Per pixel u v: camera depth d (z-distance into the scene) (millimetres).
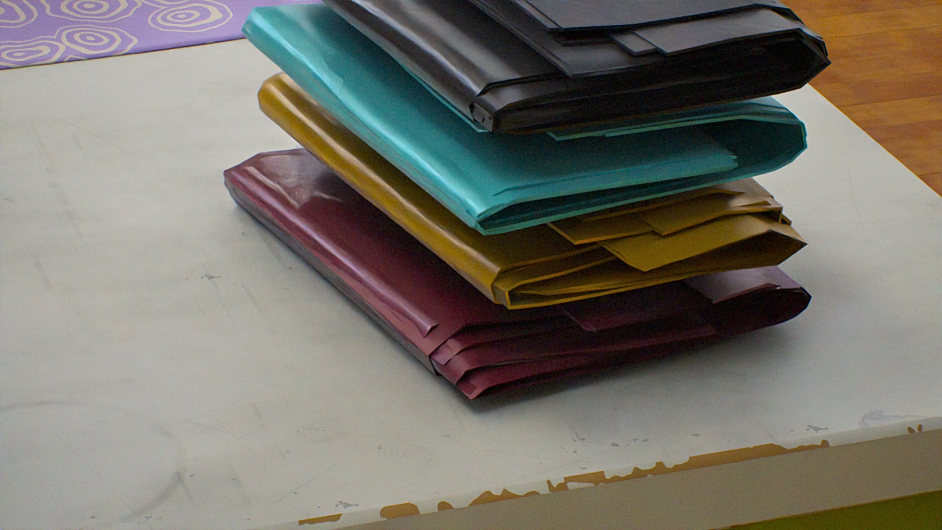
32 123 1082
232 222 1008
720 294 917
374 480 849
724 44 867
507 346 901
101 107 1098
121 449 861
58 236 994
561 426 882
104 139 1071
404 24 892
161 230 1001
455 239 899
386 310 923
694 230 891
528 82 856
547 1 874
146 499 835
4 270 968
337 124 974
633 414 891
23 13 1184
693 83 875
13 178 1036
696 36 862
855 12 3398
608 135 868
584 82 860
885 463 893
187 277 968
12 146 1062
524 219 865
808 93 1134
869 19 3378
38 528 819
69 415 879
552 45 855
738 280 927
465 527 846
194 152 1063
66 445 862
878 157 1078
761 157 911
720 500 876
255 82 1126
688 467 867
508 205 852
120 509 830
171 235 997
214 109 1100
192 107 1101
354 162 952
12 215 1008
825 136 1095
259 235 999
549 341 908
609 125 872
